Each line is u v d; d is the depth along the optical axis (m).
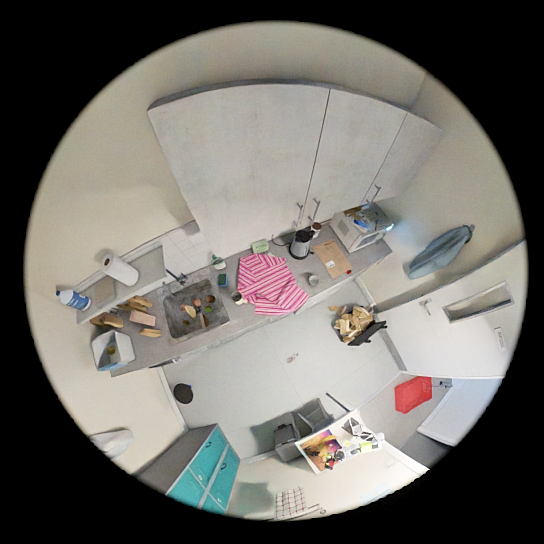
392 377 1.710
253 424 1.478
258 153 0.420
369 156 0.592
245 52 0.256
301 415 1.485
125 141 0.348
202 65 0.254
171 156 0.307
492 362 0.489
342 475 0.624
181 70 0.239
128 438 0.545
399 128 0.465
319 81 0.428
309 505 0.411
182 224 0.864
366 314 1.913
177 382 1.630
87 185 0.362
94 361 0.767
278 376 1.758
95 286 0.716
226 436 1.377
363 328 1.843
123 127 0.300
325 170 0.590
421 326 1.249
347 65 0.353
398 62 0.293
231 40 0.198
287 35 0.213
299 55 0.302
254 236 0.788
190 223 0.881
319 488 0.564
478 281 0.623
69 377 0.454
